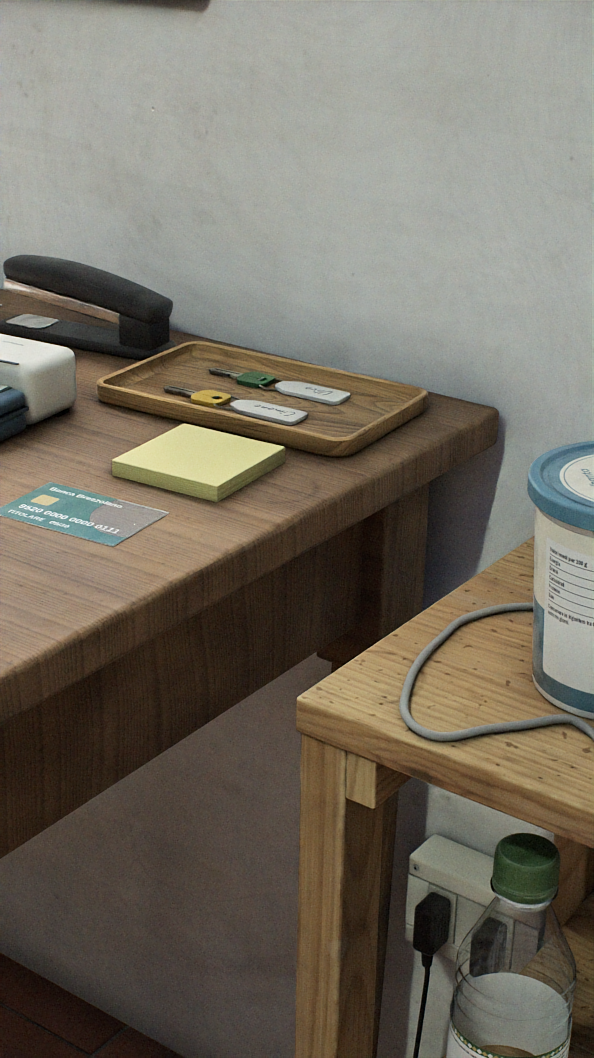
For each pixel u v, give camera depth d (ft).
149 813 4.777
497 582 2.914
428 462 3.295
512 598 2.855
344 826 2.576
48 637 2.482
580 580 2.367
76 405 3.473
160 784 4.703
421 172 3.488
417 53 3.397
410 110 3.453
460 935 3.980
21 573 2.692
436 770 2.391
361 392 3.544
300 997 2.770
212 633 3.123
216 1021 4.912
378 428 3.280
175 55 3.792
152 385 3.565
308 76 3.583
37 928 5.336
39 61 4.059
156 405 3.398
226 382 3.592
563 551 2.371
